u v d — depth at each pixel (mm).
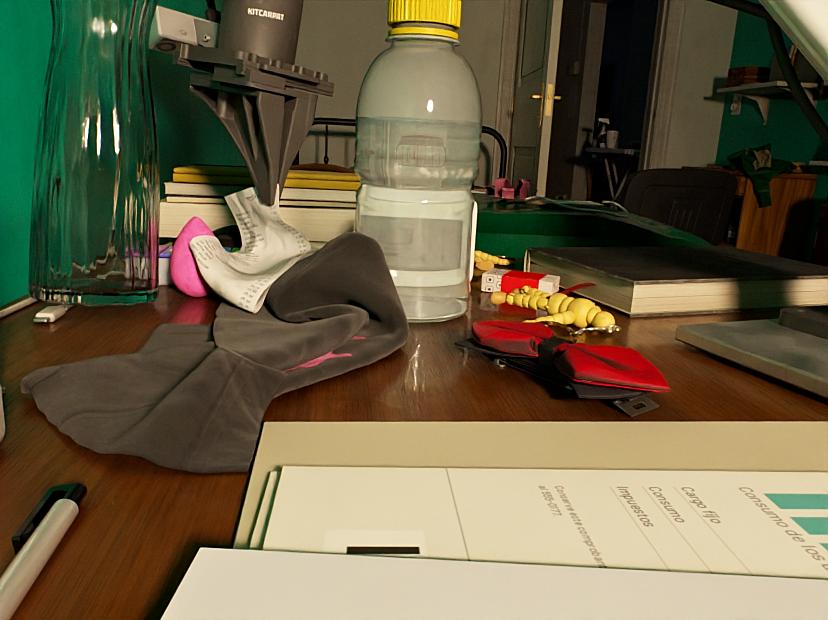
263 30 478
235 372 287
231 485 237
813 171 3133
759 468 263
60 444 261
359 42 3589
